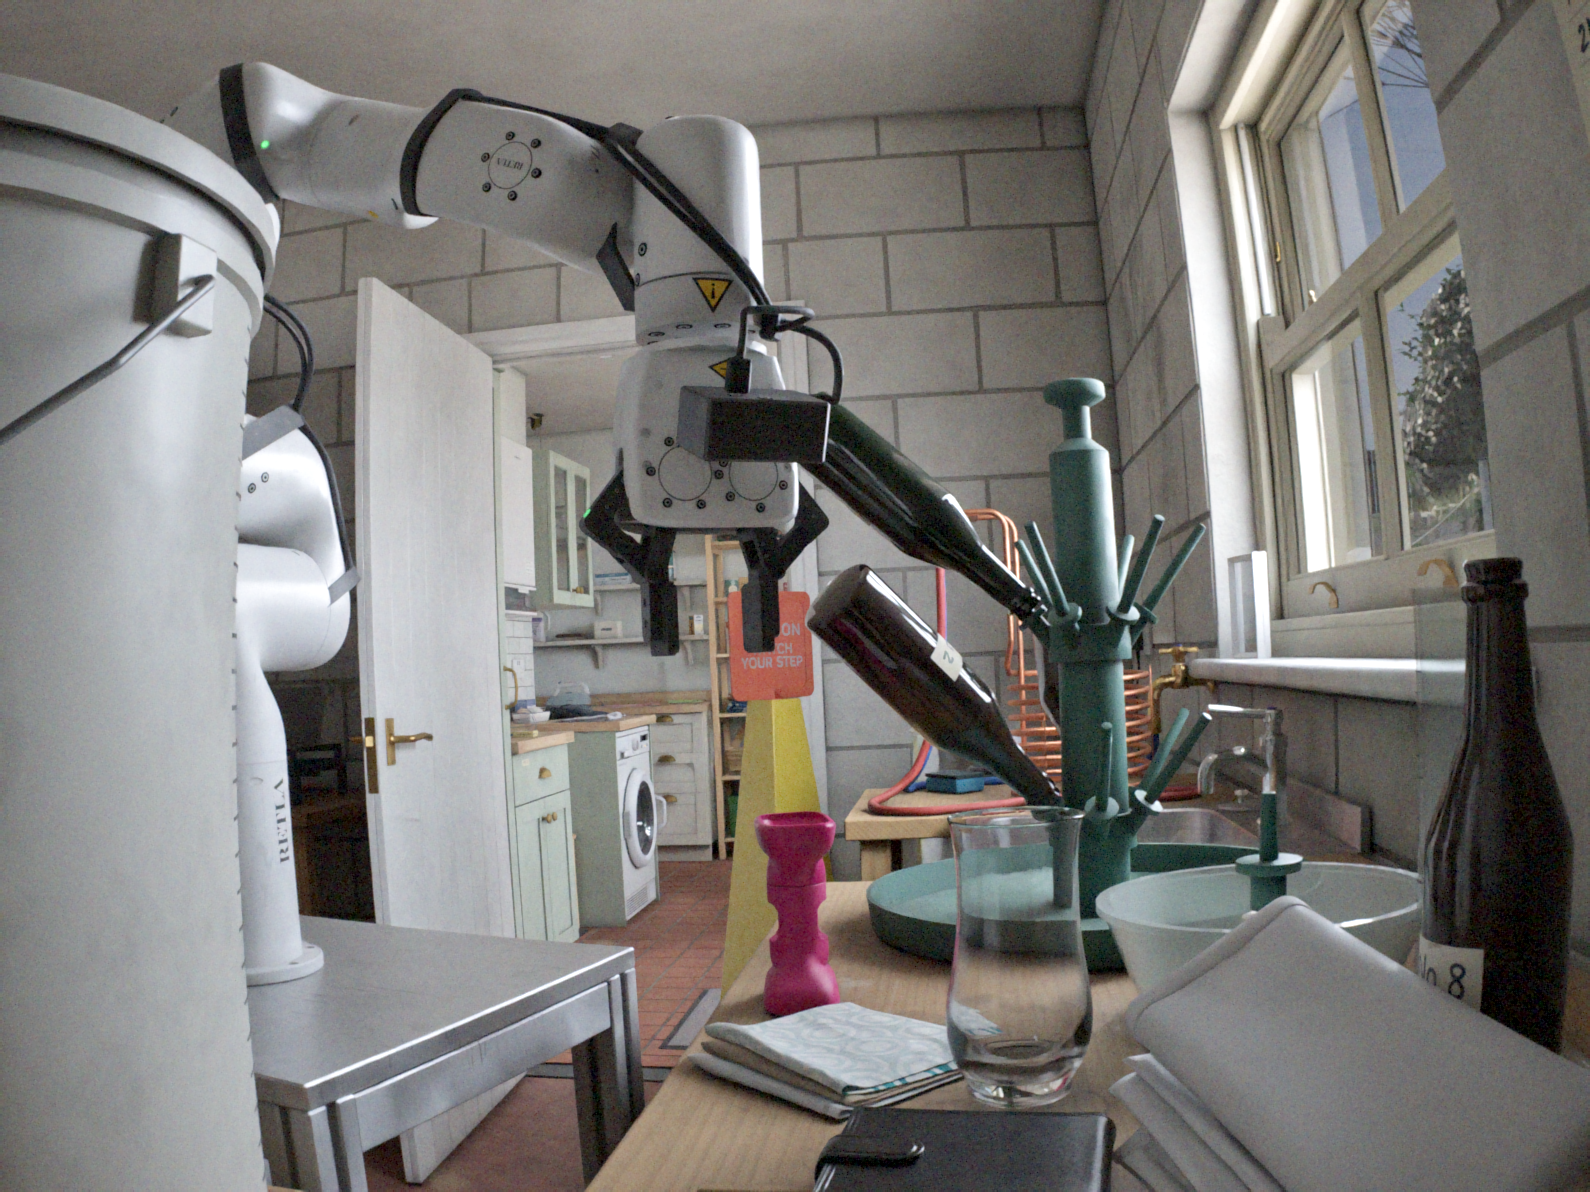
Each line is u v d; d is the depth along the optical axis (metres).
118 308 0.330
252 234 0.419
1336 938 0.488
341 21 2.510
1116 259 2.958
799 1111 0.632
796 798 2.981
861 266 3.301
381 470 2.641
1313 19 1.636
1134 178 2.559
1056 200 3.236
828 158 3.320
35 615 0.306
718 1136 0.599
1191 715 2.371
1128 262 2.778
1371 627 1.501
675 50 2.848
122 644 0.337
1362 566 1.592
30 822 0.302
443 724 2.955
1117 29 2.530
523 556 5.234
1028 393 3.237
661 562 0.697
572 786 5.483
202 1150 0.358
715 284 0.690
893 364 3.285
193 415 0.373
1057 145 3.238
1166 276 2.322
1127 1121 0.580
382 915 2.559
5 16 2.150
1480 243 0.877
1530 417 0.826
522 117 0.683
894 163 3.296
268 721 0.852
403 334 2.773
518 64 2.850
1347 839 1.306
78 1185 0.301
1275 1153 0.398
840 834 3.280
